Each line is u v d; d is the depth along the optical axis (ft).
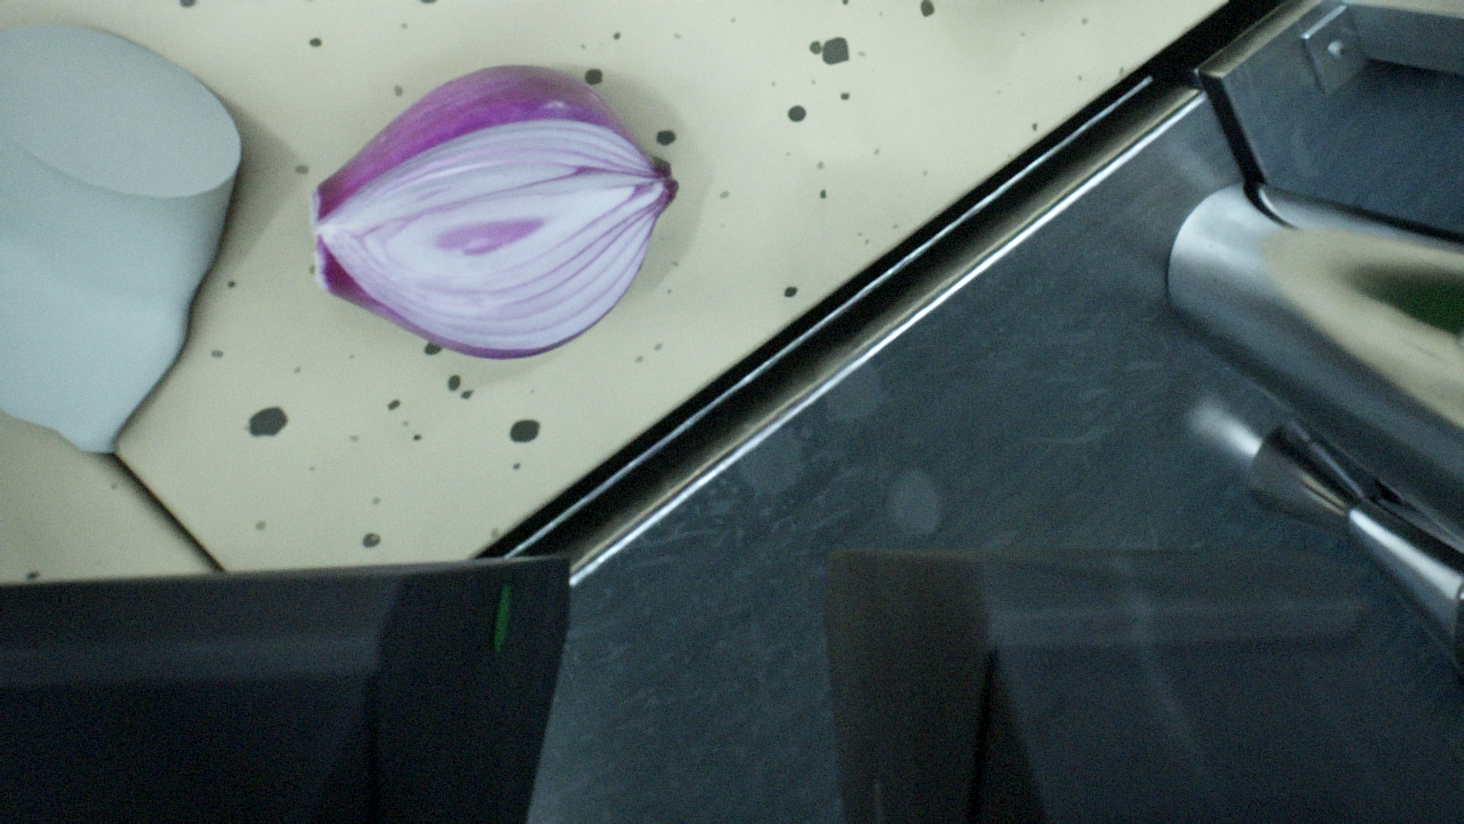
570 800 0.974
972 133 1.143
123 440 0.852
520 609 0.339
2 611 0.188
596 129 0.806
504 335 0.780
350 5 0.883
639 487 1.020
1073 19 1.180
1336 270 0.980
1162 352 1.203
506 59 0.939
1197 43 1.292
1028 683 0.200
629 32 0.980
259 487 0.897
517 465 0.984
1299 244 1.038
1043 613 0.209
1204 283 1.123
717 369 1.054
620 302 1.006
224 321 0.872
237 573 0.242
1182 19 1.243
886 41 1.089
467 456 0.964
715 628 1.014
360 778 0.189
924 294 1.085
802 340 1.125
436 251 0.788
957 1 1.117
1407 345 0.876
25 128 0.681
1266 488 1.263
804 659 1.058
